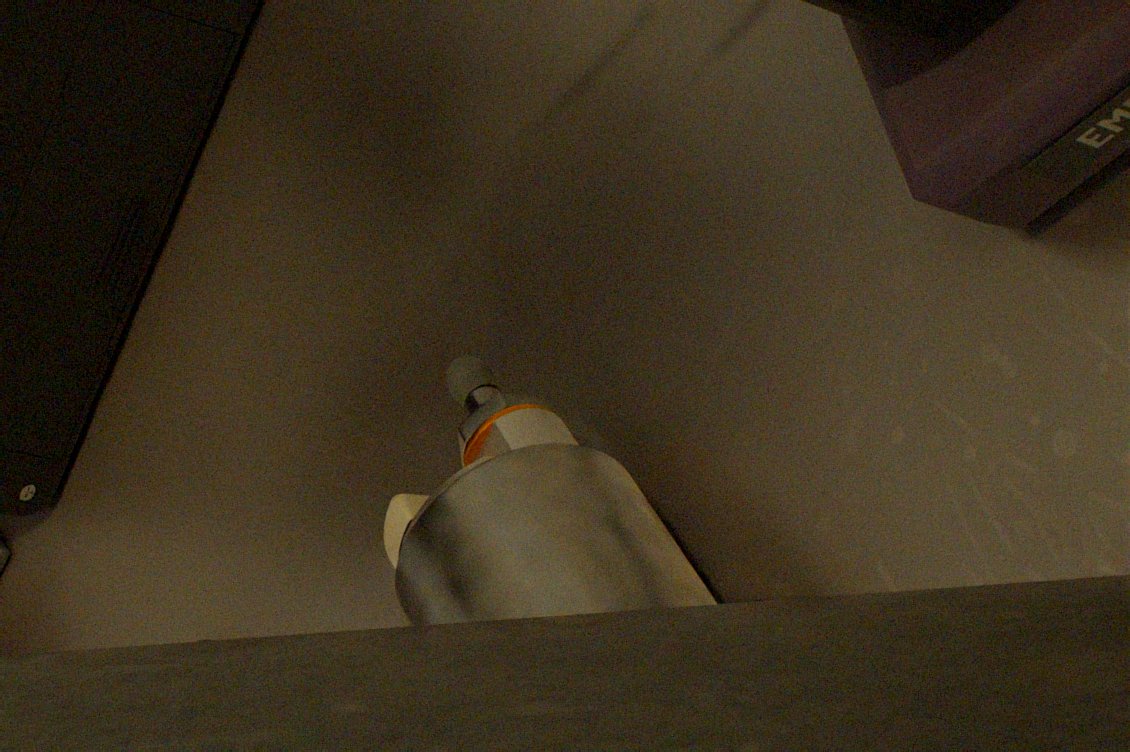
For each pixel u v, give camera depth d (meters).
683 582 0.526
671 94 0.587
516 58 0.625
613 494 0.541
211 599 0.679
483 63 0.633
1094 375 0.497
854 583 0.531
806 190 0.555
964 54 0.491
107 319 0.715
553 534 0.530
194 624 0.683
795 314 0.552
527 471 0.542
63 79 0.678
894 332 0.533
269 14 0.696
